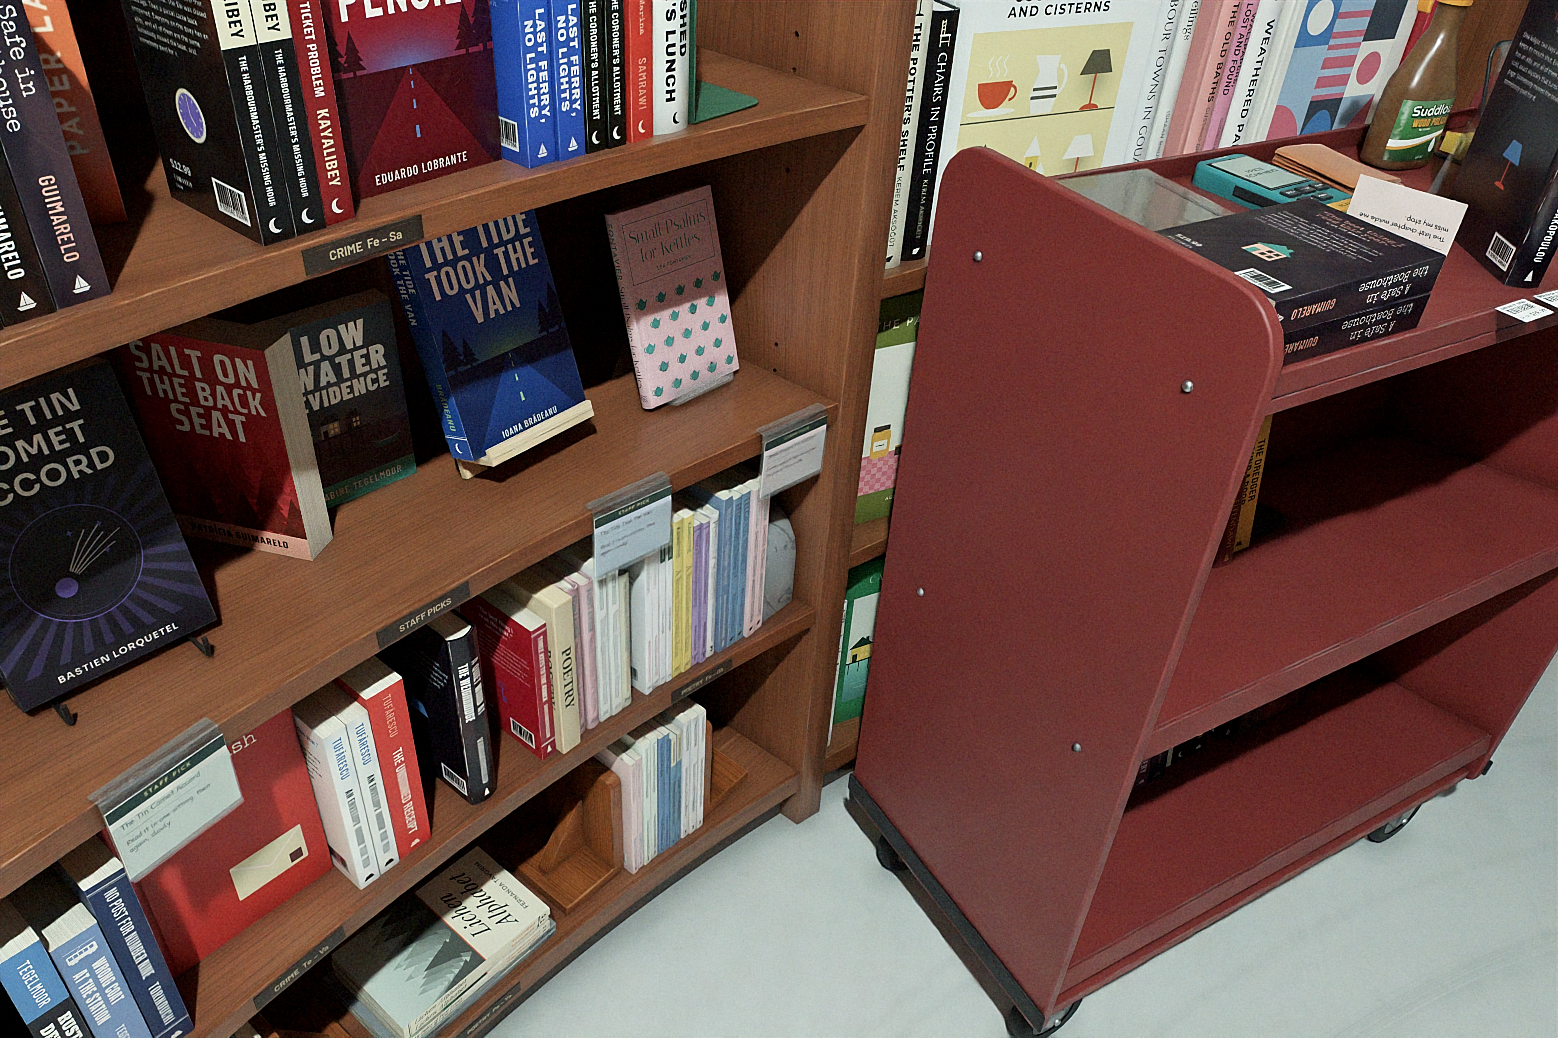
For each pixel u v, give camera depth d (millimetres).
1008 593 1112
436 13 775
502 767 1186
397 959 1269
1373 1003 1477
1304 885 1618
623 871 1445
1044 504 1031
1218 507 857
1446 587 1224
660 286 1168
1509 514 1363
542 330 1084
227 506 965
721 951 1481
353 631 913
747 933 1504
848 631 1564
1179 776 1515
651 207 1139
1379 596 1212
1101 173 1124
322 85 710
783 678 1520
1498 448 1463
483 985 1294
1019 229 967
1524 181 988
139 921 854
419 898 1332
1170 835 1420
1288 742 1570
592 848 1440
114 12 859
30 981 795
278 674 871
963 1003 1443
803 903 1546
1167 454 887
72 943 812
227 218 736
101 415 809
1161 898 1331
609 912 1415
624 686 1246
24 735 809
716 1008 1418
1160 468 897
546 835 1459
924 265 1221
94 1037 865
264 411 895
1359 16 1382
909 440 1193
